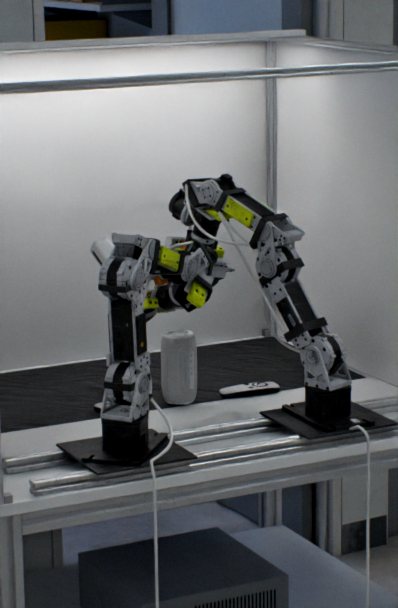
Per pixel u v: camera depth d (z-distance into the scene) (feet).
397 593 16.150
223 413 13.126
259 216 12.576
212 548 13.916
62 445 11.988
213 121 14.909
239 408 13.254
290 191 15.031
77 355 14.758
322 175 14.497
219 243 15.172
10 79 13.996
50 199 14.362
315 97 14.455
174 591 13.038
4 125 14.050
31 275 14.419
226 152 15.026
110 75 14.388
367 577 12.333
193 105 14.792
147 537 17.699
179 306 12.601
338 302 14.496
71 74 14.228
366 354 14.179
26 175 14.223
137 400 11.699
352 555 17.125
